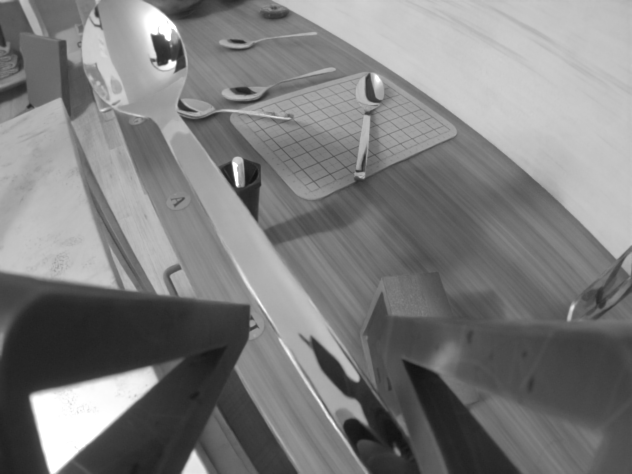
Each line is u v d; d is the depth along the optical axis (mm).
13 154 423
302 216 427
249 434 982
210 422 861
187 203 428
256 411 1024
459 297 373
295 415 295
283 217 424
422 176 482
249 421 1005
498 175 497
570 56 370
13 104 1964
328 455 276
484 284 384
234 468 796
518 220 446
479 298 373
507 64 458
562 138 435
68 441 230
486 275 391
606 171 394
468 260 403
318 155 489
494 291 379
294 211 431
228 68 633
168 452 53
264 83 602
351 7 674
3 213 359
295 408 299
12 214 359
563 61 382
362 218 430
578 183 440
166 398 64
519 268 400
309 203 440
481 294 376
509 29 426
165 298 56
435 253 406
